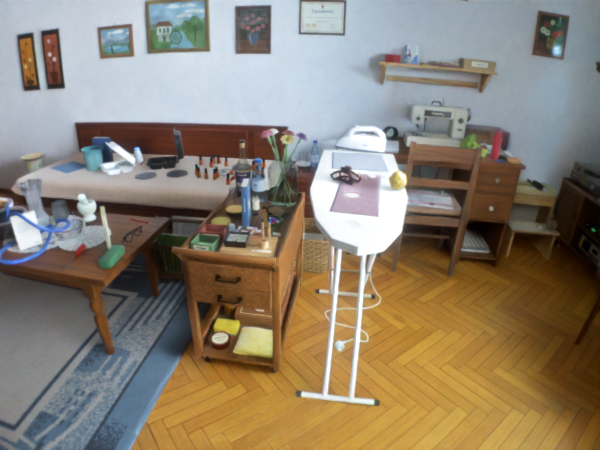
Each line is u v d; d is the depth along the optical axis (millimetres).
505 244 2629
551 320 1924
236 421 1381
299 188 2617
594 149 2524
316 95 2731
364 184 1382
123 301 2039
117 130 3036
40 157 2928
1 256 1523
